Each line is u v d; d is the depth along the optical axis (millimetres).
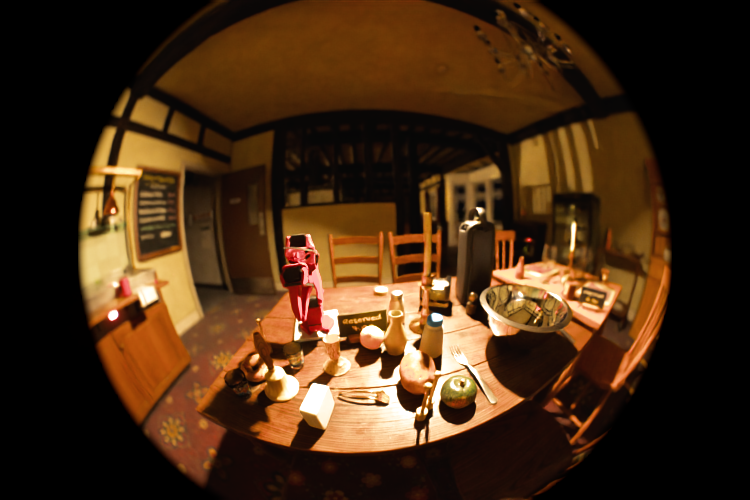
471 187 5146
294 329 501
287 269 286
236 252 2203
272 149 2201
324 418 194
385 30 716
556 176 1677
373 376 327
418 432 180
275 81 1211
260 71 956
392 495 117
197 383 590
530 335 250
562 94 710
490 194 4281
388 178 7757
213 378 717
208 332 1240
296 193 2524
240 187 2049
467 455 203
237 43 432
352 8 433
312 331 444
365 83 1565
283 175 2359
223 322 1499
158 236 882
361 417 220
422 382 254
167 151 798
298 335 452
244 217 2136
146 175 583
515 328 276
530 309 396
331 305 677
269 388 240
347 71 1310
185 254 1319
